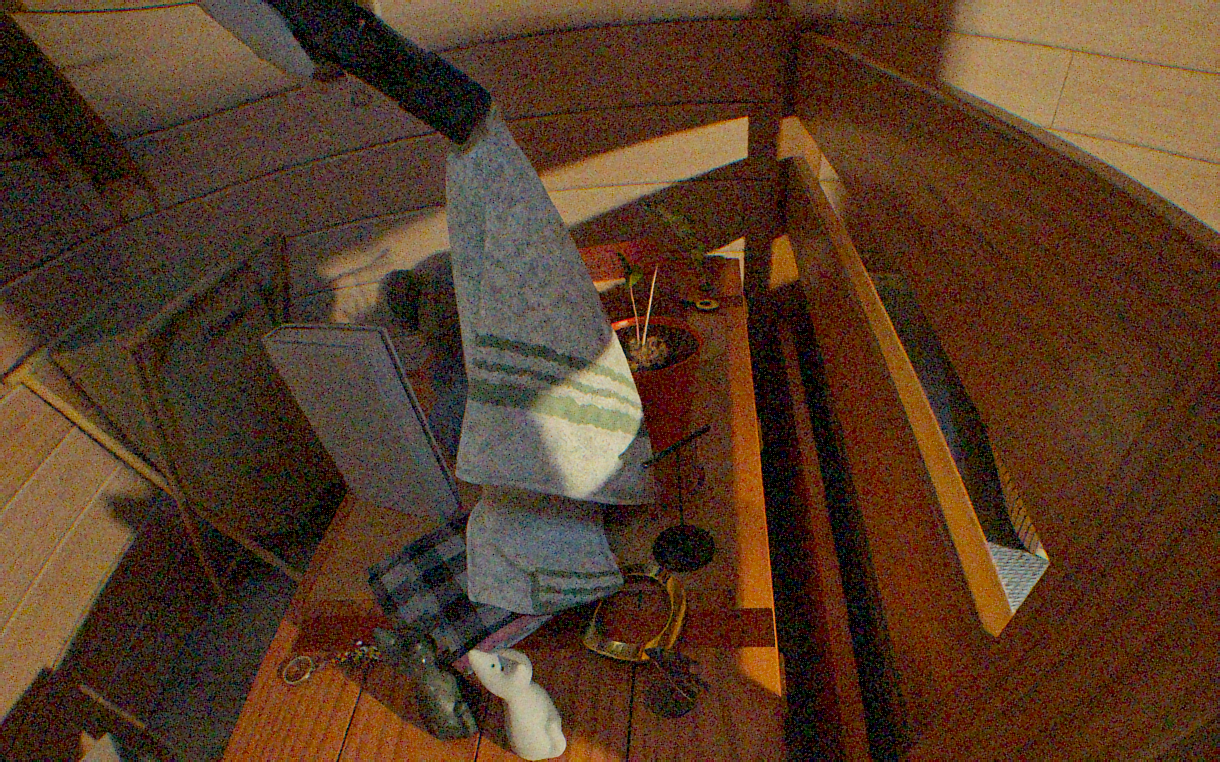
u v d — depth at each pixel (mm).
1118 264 138
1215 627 99
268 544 1259
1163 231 119
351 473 528
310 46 177
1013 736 183
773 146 749
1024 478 205
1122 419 147
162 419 756
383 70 195
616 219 873
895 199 319
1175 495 109
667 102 718
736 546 514
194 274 804
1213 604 100
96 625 865
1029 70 636
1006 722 187
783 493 1280
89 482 826
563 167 796
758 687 433
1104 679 136
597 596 461
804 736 951
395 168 771
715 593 484
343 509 565
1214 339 92
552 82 684
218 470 869
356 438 472
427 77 210
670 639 448
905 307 761
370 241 872
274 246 810
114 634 908
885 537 384
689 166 801
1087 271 153
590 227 883
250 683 1039
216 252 776
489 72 663
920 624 321
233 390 806
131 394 703
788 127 687
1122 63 605
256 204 779
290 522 1021
